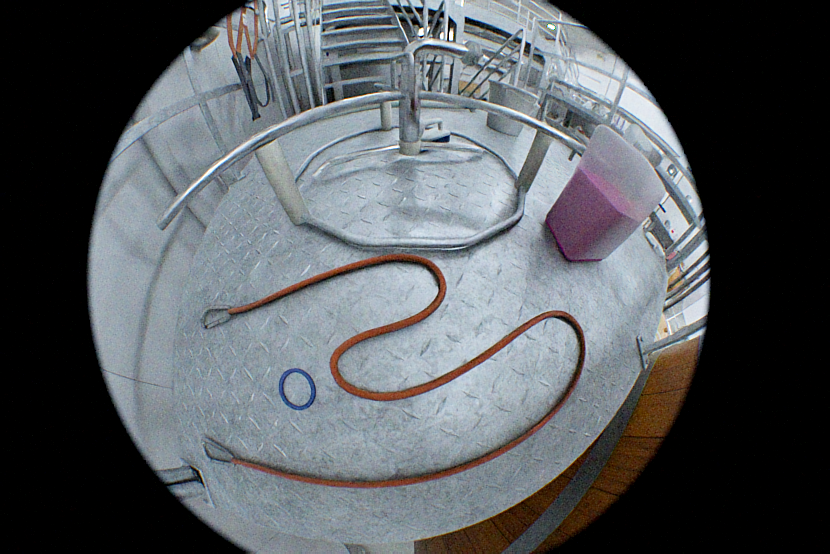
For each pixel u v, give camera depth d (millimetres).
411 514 99
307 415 167
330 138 553
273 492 95
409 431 163
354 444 153
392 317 230
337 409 174
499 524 124
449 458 142
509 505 86
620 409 152
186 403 132
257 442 136
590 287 240
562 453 112
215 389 163
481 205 334
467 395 180
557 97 603
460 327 222
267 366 194
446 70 5679
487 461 127
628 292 226
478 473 126
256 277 261
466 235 294
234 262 278
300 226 313
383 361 204
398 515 98
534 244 288
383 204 331
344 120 698
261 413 160
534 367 188
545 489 143
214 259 287
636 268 262
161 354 258
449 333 219
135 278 186
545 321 218
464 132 577
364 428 164
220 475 80
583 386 159
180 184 377
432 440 156
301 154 496
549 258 273
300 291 248
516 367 191
